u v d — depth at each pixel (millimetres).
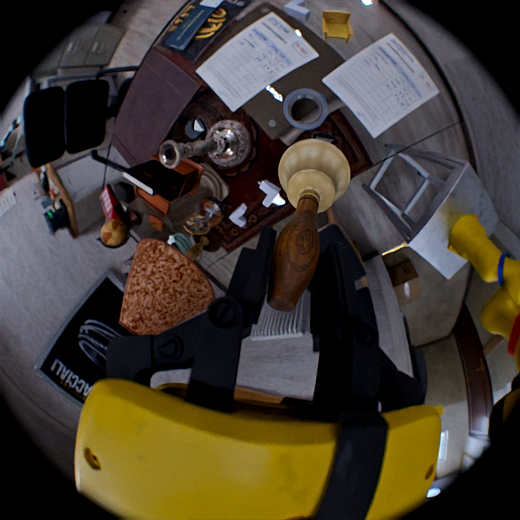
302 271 69
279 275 69
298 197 131
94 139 549
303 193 119
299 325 1213
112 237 600
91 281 1061
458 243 315
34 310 492
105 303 1105
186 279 414
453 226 330
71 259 937
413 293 1164
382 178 910
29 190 524
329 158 130
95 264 1139
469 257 264
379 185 951
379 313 916
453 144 477
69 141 388
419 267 1225
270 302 69
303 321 1372
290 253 72
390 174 867
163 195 471
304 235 79
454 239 333
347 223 1235
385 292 970
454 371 1191
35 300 526
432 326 1707
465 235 278
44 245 703
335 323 55
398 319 769
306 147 136
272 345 1395
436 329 1726
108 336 1009
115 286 1241
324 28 111
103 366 846
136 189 619
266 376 1158
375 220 1132
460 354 1163
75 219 867
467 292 1046
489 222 227
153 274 376
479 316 760
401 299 1257
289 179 131
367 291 859
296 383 952
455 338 1425
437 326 1673
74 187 753
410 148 495
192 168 489
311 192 117
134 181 360
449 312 1413
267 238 68
